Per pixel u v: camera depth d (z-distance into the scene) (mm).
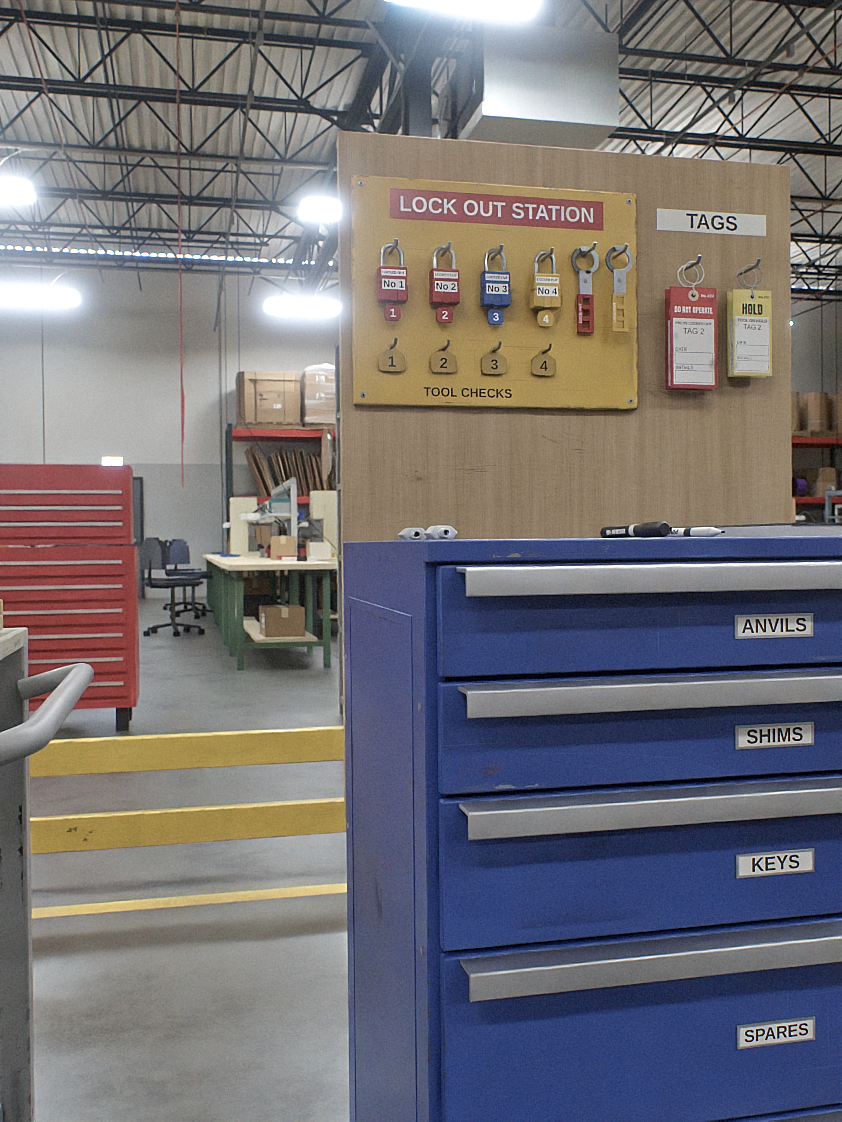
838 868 1013
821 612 1006
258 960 2357
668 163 1505
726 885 987
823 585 968
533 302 1429
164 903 2738
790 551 998
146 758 2829
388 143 1415
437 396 1422
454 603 926
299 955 2383
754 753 992
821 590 1006
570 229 1461
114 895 2806
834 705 1010
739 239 1531
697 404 1519
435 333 1420
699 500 1521
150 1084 1818
